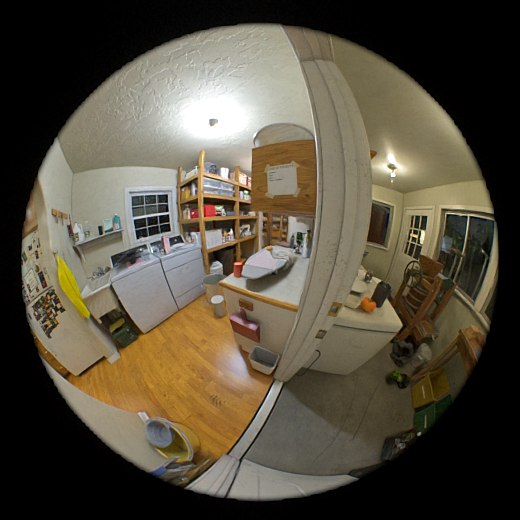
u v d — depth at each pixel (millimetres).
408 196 937
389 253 1732
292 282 750
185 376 639
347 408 298
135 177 867
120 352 499
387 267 1838
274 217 4668
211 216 1670
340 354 561
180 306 1483
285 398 545
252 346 910
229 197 1897
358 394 376
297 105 379
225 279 775
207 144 974
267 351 818
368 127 311
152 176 1125
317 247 278
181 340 1022
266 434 239
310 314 345
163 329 1089
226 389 614
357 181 167
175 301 1403
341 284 268
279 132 300
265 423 335
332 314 306
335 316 303
